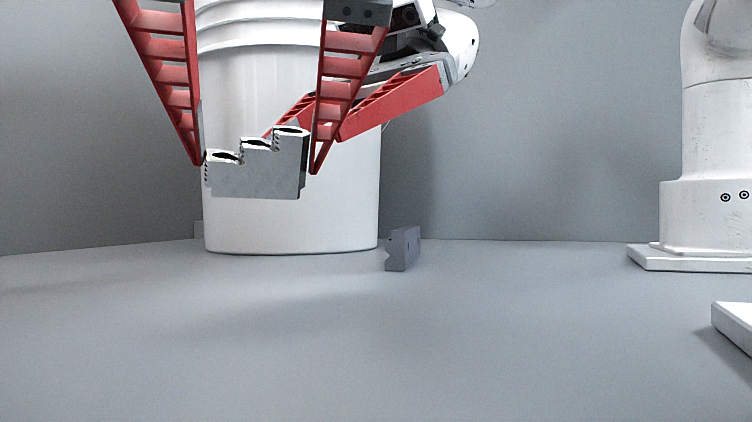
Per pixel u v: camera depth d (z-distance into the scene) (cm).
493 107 97.8
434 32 50.4
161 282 46.6
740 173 52.9
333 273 51.9
